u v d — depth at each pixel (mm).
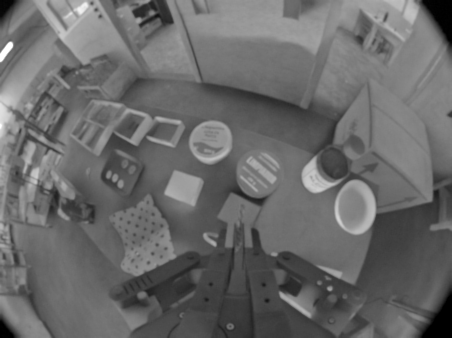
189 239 294
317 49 700
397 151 416
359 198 248
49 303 867
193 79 1609
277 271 74
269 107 1311
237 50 1019
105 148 422
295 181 298
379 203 685
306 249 248
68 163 450
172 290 68
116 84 1616
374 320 434
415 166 362
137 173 345
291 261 72
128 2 1678
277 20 649
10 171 508
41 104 2326
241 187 287
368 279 652
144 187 349
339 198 258
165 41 2232
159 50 2109
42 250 1220
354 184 249
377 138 461
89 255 1106
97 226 336
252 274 62
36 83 2574
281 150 325
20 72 1644
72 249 1155
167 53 1996
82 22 869
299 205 280
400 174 407
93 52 1467
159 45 2207
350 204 251
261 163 287
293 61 892
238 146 344
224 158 336
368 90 589
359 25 1406
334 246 236
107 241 317
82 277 1024
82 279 1016
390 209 626
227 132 321
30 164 1169
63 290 967
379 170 513
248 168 288
